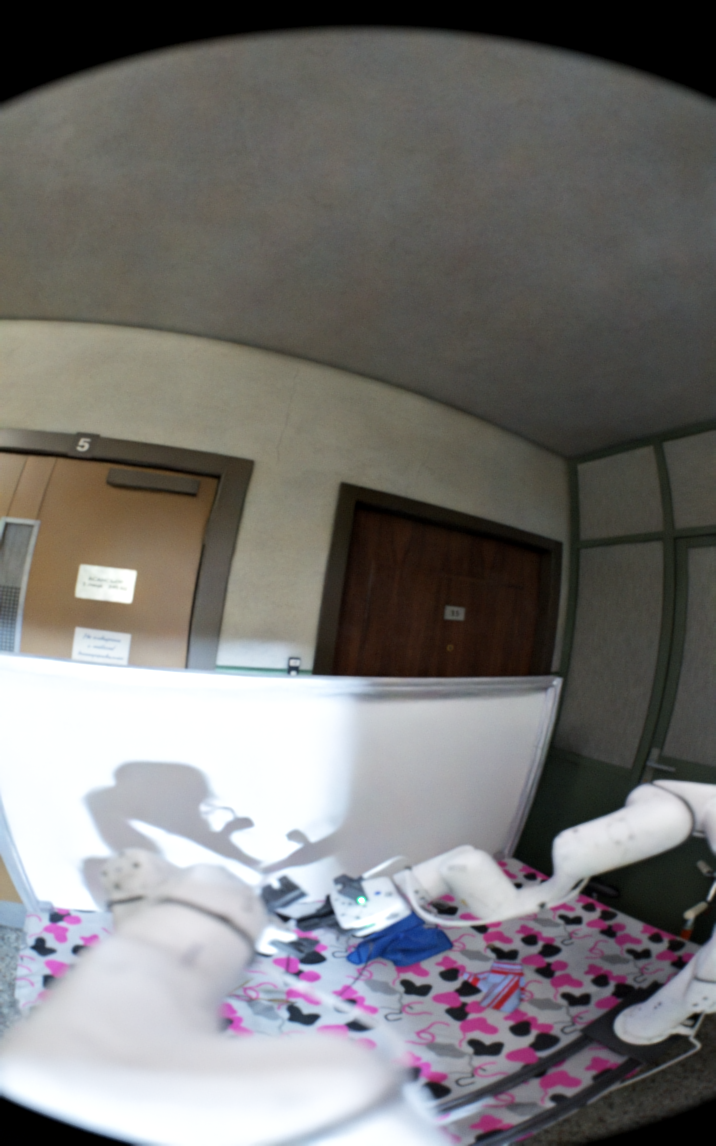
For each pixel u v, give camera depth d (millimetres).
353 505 1188
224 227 486
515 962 448
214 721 642
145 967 91
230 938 150
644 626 1305
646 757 1151
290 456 1114
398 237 538
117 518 929
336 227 510
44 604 843
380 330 942
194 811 613
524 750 969
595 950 438
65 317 741
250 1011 288
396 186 363
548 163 217
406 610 1336
